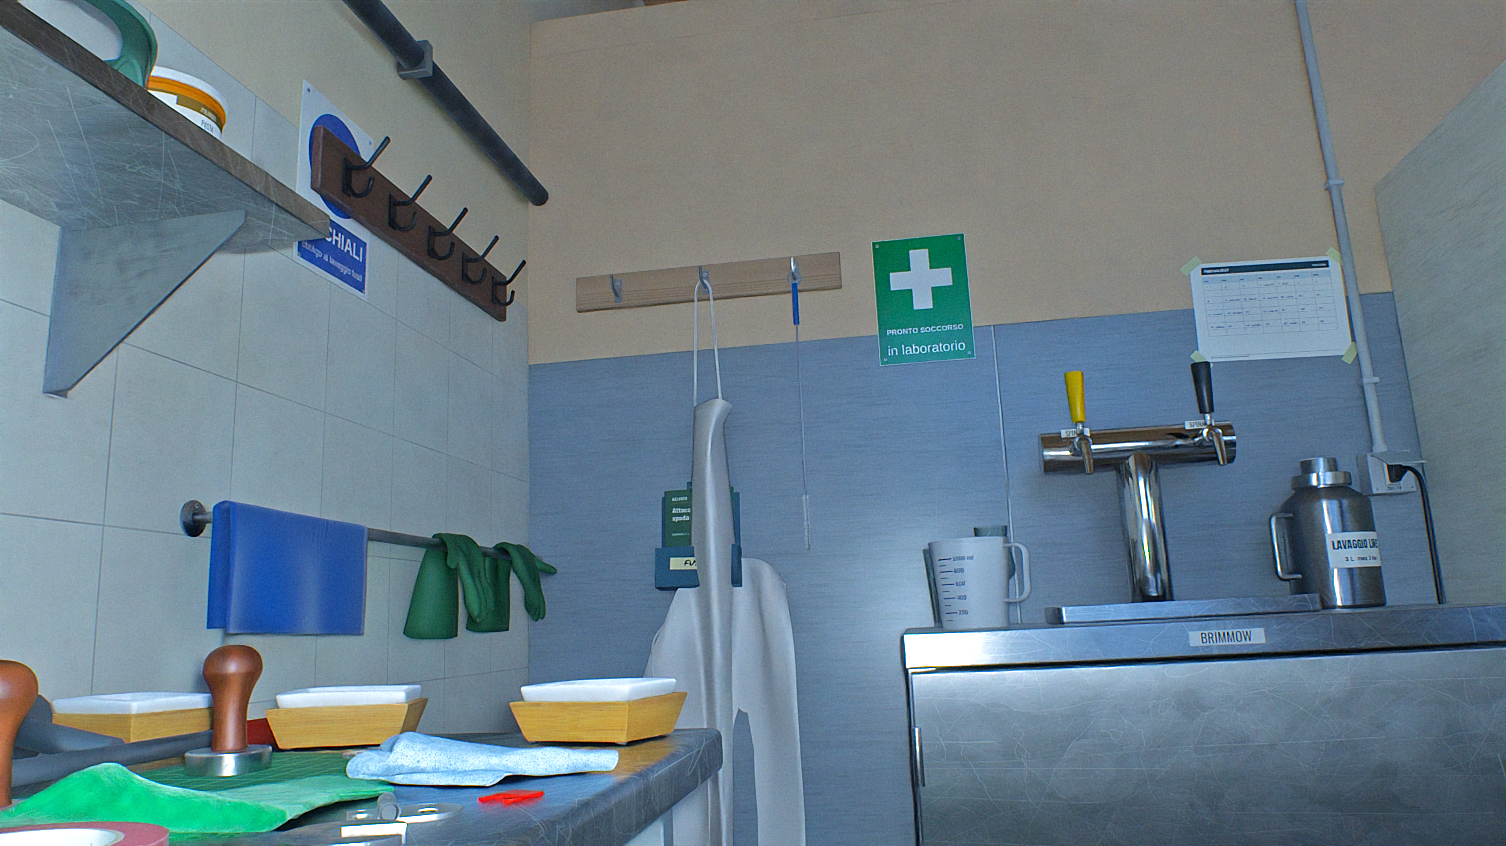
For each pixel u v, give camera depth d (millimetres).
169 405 1147
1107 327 2093
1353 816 1304
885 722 2017
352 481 1524
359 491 1542
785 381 2185
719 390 2157
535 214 2362
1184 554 1984
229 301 1267
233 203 971
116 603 1046
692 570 2069
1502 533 1681
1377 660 1335
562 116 2400
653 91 2373
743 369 2206
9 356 937
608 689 839
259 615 1159
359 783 613
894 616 2053
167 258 989
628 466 2207
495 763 652
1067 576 2013
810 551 2107
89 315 992
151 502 1108
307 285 1443
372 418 1596
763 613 2005
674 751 786
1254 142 2116
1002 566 1578
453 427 1885
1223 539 1977
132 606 1068
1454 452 1818
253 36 1352
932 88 2259
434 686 1732
